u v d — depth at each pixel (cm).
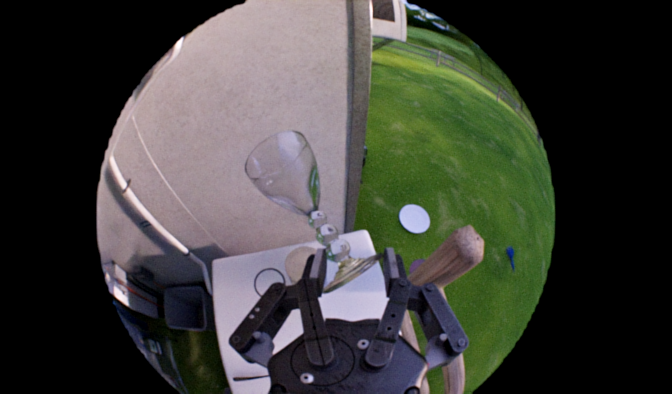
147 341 65.0
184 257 74.3
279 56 26.6
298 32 22.9
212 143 38.1
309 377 7.1
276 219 67.4
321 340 8.5
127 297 62.5
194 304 115.1
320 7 17.9
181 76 21.8
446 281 43.6
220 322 42.0
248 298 46.1
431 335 9.6
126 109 16.1
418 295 11.6
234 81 28.3
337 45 26.6
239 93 30.8
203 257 77.7
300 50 26.5
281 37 23.1
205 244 69.8
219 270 50.2
